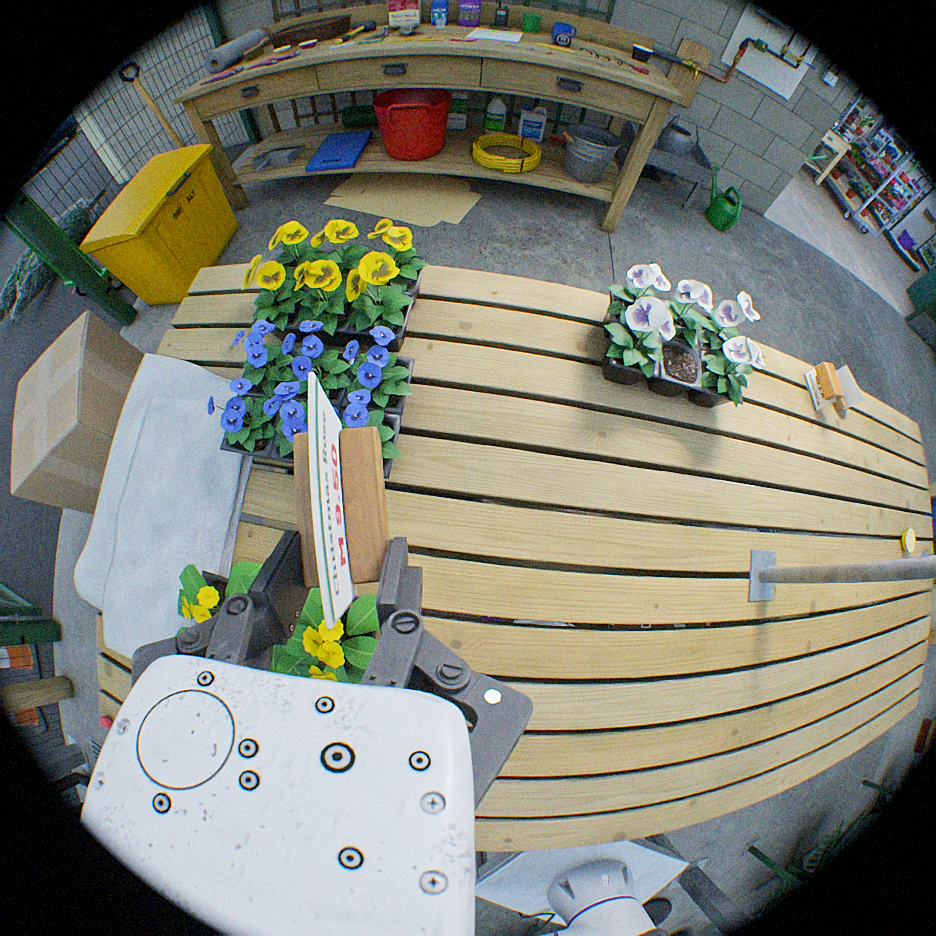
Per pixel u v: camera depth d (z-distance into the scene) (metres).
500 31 0.851
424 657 0.102
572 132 1.235
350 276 0.382
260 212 1.485
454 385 0.498
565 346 0.514
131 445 0.425
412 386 0.481
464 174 1.350
